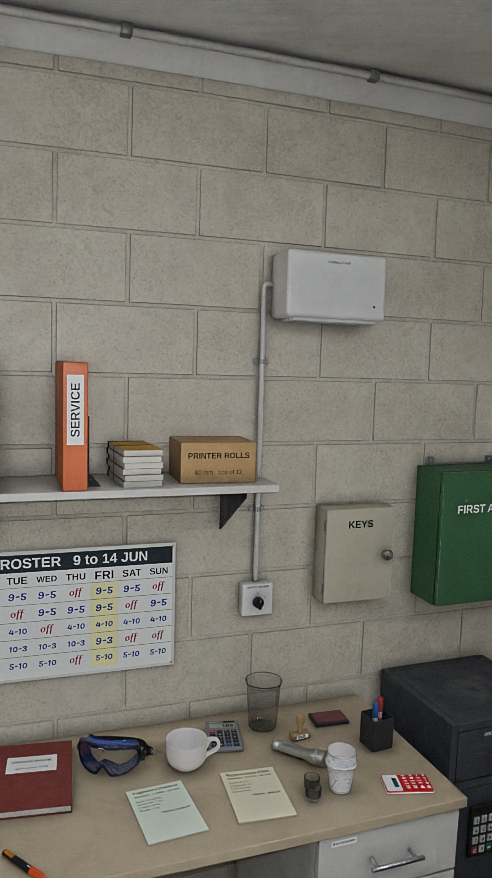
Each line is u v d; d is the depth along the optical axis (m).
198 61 1.906
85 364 1.666
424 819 1.752
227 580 2.135
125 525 2.012
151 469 1.786
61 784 1.748
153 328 1.973
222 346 2.047
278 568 2.192
